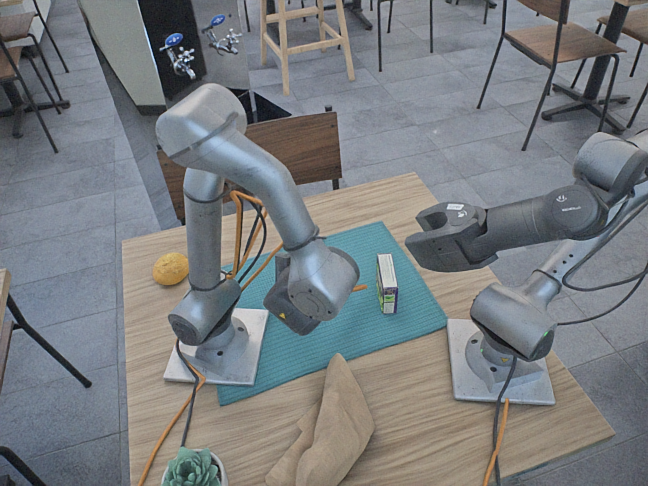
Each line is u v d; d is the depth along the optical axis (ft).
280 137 4.195
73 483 4.696
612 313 5.827
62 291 6.489
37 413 5.240
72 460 4.858
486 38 11.664
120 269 6.731
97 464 4.820
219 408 2.545
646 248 6.555
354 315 2.926
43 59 9.773
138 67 4.498
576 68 10.373
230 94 1.644
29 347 5.865
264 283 3.140
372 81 10.329
